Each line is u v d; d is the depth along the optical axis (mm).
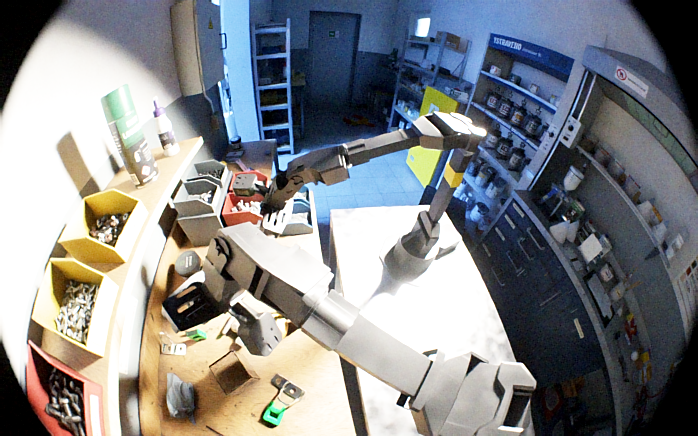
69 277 129
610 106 497
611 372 282
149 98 419
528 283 988
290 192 403
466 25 1528
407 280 603
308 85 3855
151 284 461
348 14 2820
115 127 193
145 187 297
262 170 1067
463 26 1576
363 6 2655
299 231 714
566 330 666
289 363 450
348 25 3012
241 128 2207
